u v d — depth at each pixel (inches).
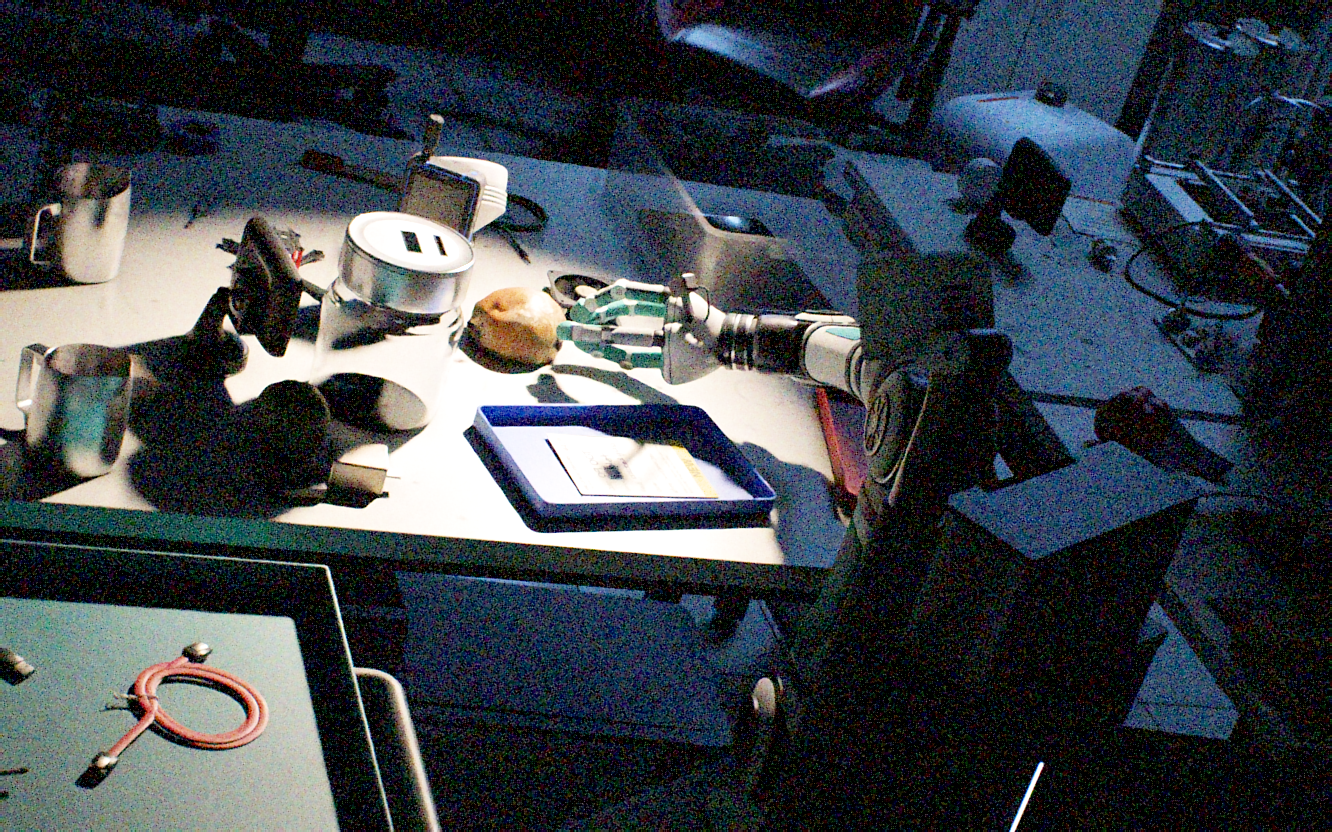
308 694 76.25
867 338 72.50
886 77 190.71
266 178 108.09
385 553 85.26
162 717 72.90
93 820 68.33
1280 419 116.83
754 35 193.18
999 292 121.49
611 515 89.40
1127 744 114.13
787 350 95.79
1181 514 80.76
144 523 82.10
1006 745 78.47
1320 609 100.00
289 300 88.86
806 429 100.50
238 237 102.09
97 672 74.35
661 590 92.03
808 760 77.26
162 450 85.51
